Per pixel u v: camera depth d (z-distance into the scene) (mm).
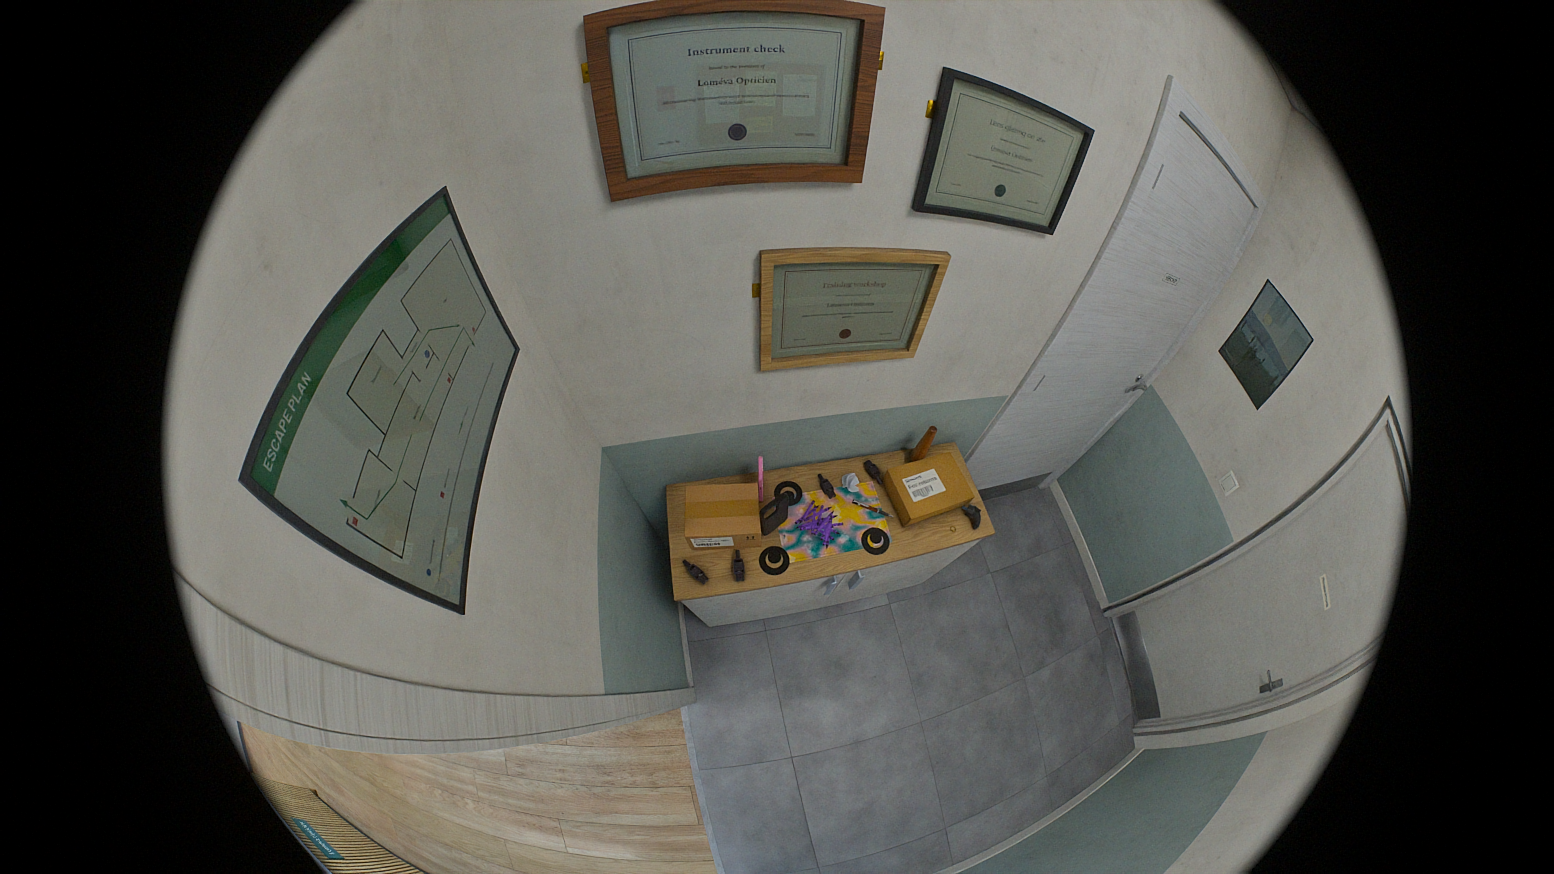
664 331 709
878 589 1532
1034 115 401
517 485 509
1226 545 879
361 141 111
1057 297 796
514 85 262
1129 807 697
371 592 186
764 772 1282
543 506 588
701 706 1434
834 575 1057
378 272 205
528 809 1004
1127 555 1502
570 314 618
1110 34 202
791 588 1147
